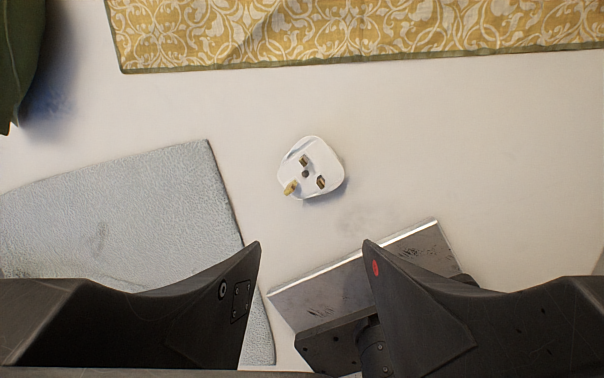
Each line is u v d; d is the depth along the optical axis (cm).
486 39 16.3
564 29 15.6
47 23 19.9
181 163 22.1
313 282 24.0
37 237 27.6
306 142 18.6
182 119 21.1
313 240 23.6
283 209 22.8
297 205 22.5
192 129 21.3
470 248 21.7
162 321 5.7
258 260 14.3
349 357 25.5
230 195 23.1
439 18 16.3
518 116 17.7
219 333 8.7
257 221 23.7
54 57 20.7
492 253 21.6
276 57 18.4
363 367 20.5
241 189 22.7
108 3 18.6
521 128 17.9
